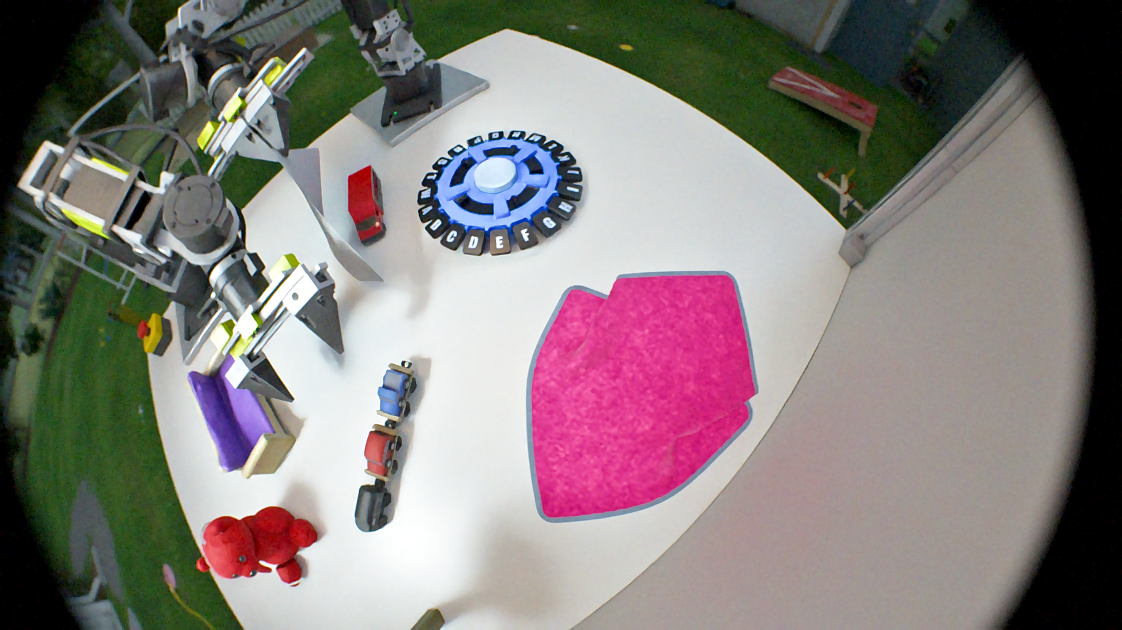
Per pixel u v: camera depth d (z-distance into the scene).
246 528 0.239
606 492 0.337
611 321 0.382
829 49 2.250
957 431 0.086
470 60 0.620
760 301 0.396
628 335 0.390
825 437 0.225
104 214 0.128
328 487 0.351
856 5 1.485
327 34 2.849
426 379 0.391
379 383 0.392
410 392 0.375
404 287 0.432
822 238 0.423
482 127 0.524
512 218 0.414
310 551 0.320
